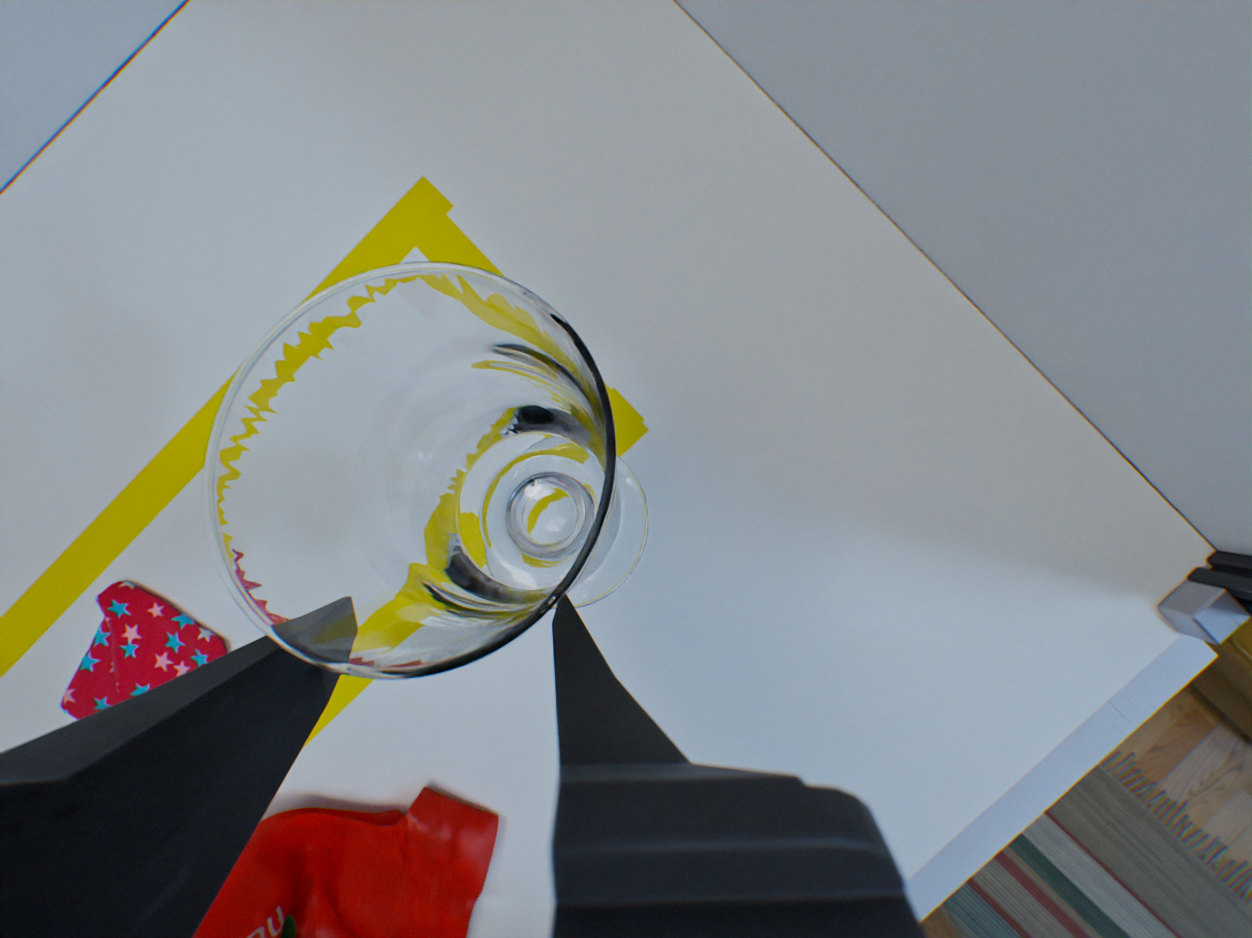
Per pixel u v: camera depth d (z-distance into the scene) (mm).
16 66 375
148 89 416
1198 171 224
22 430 421
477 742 406
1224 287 249
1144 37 205
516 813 405
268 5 412
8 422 421
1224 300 254
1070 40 225
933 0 256
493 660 406
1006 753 390
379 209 408
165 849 77
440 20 406
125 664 411
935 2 256
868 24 291
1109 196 259
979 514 390
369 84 409
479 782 406
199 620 415
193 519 415
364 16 409
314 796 412
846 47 313
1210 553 384
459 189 406
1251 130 201
